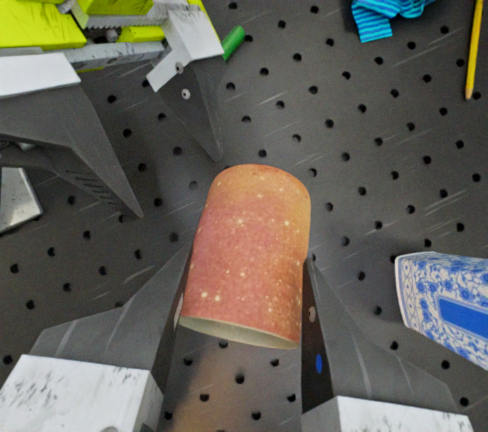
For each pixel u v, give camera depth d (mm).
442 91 387
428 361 371
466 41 390
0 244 361
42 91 99
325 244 373
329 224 375
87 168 114
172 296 104
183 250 127
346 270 373
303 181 376
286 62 382
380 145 383
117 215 367
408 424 77
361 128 381
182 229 369
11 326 358
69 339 86
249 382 363
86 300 361
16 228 363
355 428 75
